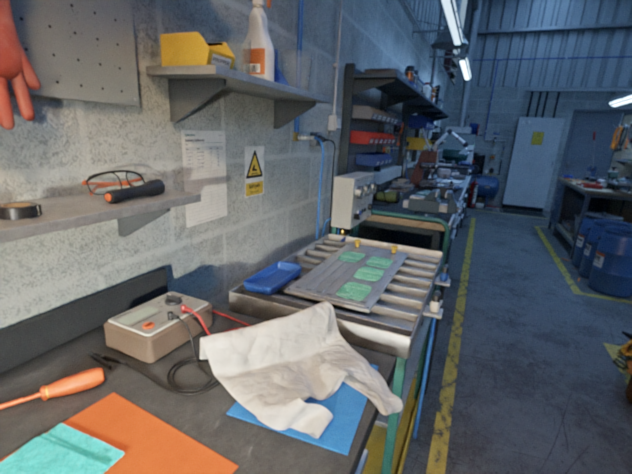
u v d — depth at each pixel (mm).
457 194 3329
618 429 1881
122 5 846
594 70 7223
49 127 761
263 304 1053
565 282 3883
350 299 1089
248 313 1084
